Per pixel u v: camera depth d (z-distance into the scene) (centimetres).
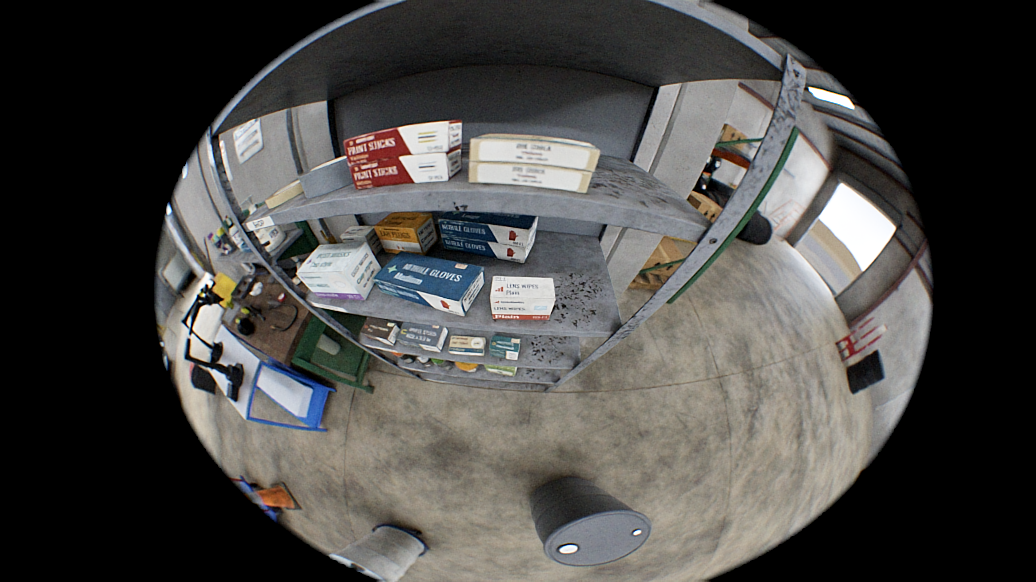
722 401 141.6
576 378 155.1
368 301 44.8
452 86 29.0
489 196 20.0
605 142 45.6
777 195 483.4
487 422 122.9
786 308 258.3
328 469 55.1
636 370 163.8
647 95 30.5
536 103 36.0
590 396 145.3
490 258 60.6
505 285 42.2
